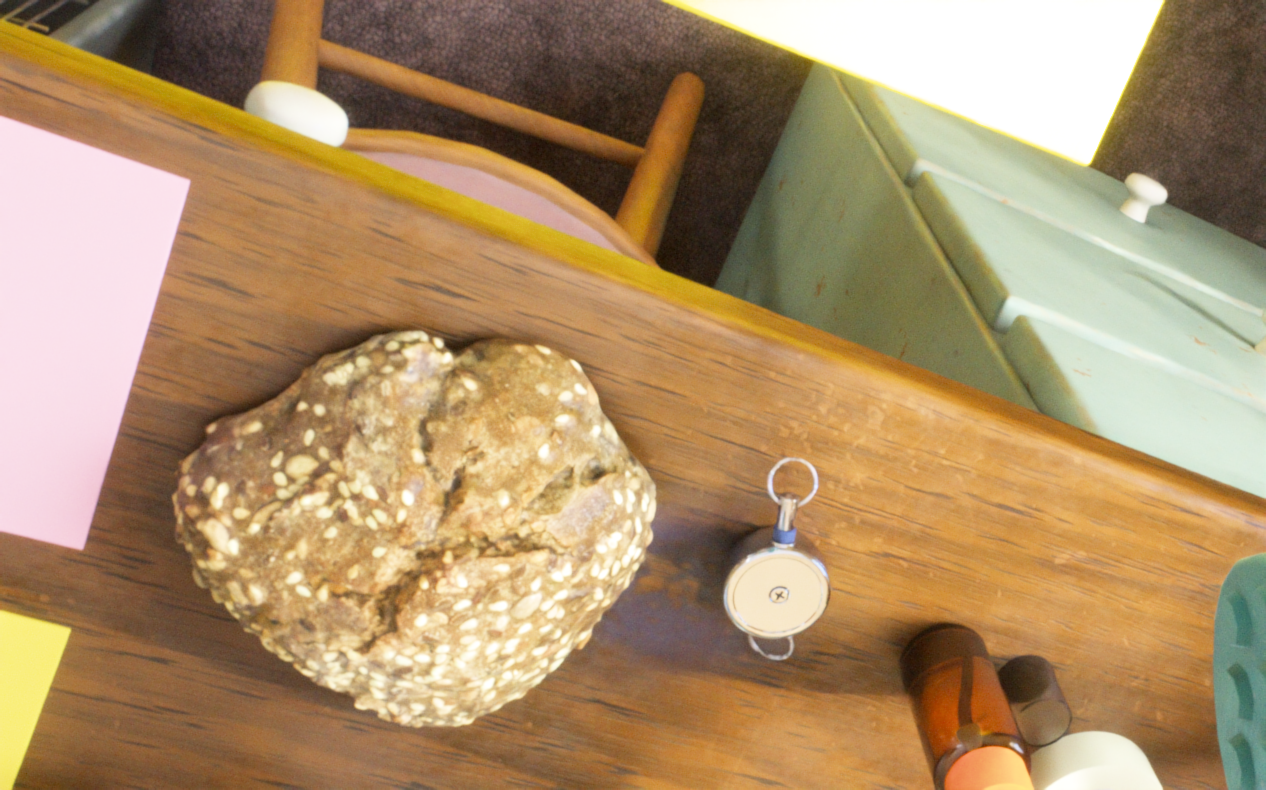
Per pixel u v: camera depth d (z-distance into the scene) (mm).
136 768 438
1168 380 665
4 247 365
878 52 470
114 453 396
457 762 466
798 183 1061
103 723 429
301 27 884
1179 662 523
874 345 793
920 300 751
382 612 395
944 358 695
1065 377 589
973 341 670
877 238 850
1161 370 700
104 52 873
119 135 361
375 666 402
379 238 388
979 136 1021
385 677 406
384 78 908
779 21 458
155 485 402
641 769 485
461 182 676
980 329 668
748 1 453
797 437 445
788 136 1138
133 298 378
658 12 1100
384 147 678
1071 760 514
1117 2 483
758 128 1157
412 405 390
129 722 431
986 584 487
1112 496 484
